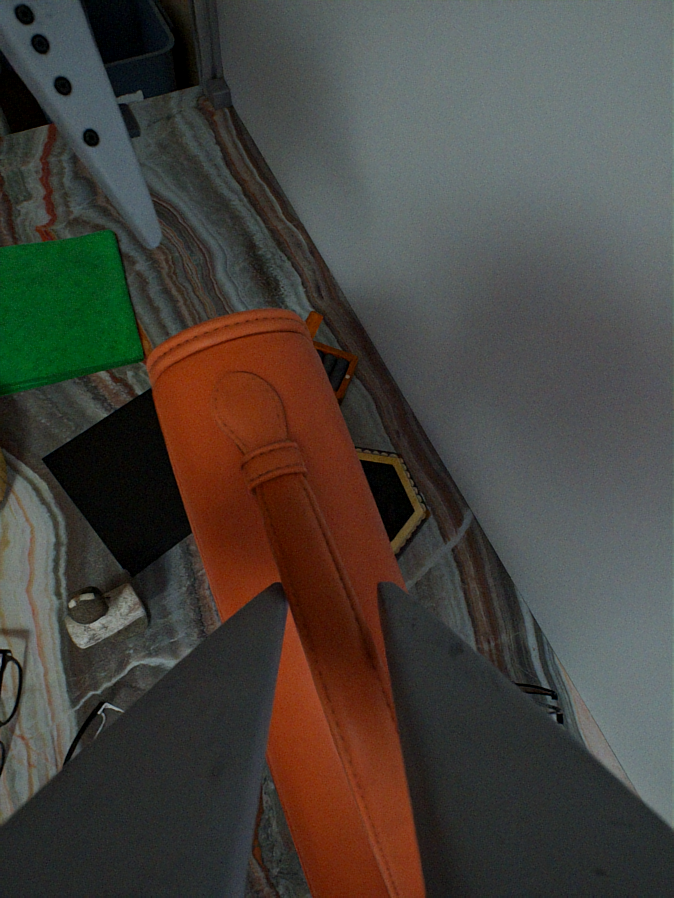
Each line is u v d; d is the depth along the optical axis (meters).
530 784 0.087
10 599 0.633
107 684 0.607
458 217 0.497
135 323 0.761
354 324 0.791
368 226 0.659
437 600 0.660
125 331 0.752
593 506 0.481
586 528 0.502
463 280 0.527
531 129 0.386
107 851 0.075
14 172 0.853
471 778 0.089
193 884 0.070
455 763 0.092
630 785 0.601
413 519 0.630
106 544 0.619
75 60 0.152
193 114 0.919
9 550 0.652
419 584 0.665
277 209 0.857
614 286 0.373
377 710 0.148
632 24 0.298
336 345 0.777
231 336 0.204
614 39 0.310
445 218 0.515
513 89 0.387
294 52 0.660
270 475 0.187
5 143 0.873
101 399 0.727
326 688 0.150
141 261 0.808
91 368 0.737
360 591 0.198
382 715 0.148
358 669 0.150
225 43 0.852
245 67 0.816
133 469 0.652
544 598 0.619
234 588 0.201
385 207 0.606
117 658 0.617
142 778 0.089
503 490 0.610
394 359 0.736
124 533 0.624
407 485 0.644
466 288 0.528
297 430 0.204
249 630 0.142
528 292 0.452
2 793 0.566
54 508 0.673
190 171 0.874
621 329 0.382
